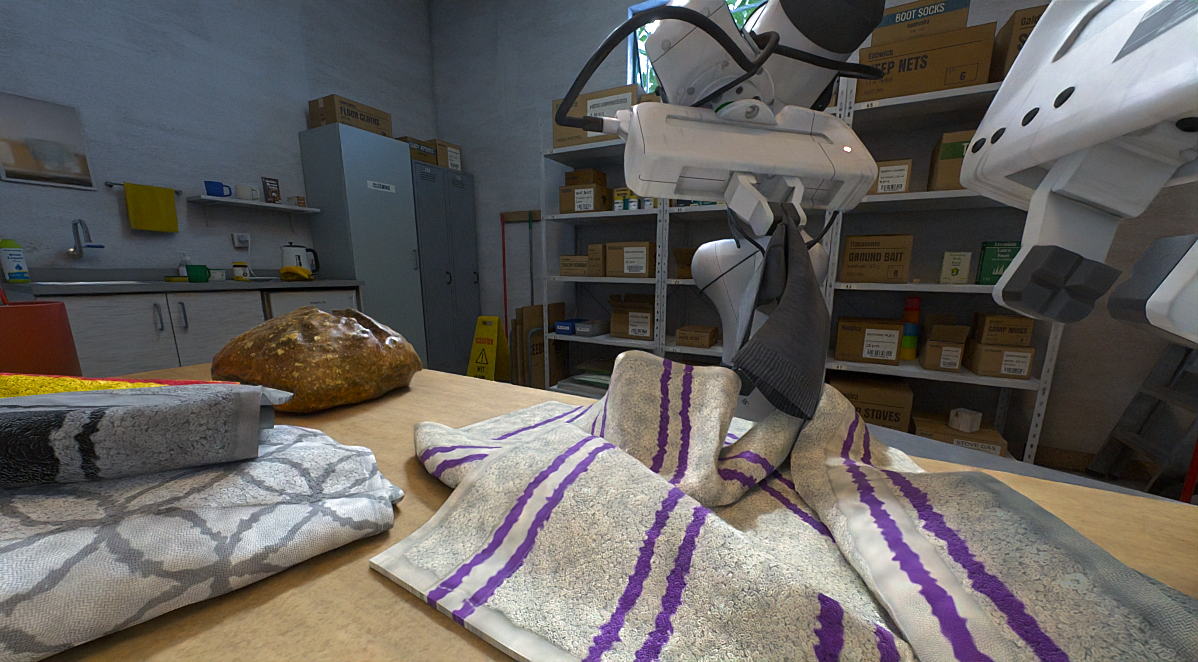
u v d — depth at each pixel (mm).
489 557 189
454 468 246
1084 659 104
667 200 2454
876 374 2484
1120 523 229
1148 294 82
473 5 3396
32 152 1945
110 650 147
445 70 3646
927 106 1910
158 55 2270
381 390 427
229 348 399
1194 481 1581
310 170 2869
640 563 172
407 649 149
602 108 2568
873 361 2184
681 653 143
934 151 2053
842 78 1963
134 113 2216
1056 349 1775
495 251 3728
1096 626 108
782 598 140
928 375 2006
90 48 2069
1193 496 1615
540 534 193
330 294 2633
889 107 1927
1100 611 110
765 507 233
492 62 3404
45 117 1967
